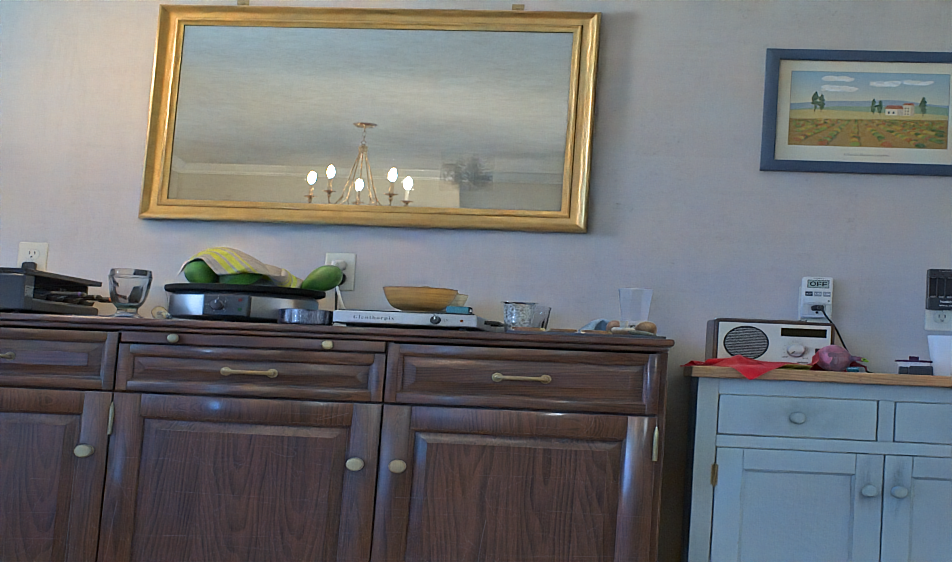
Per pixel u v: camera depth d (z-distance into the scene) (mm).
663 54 3414
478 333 2854
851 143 3334
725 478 2930
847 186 3339
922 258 3304
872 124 3335
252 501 2867
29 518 2906
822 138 3342
